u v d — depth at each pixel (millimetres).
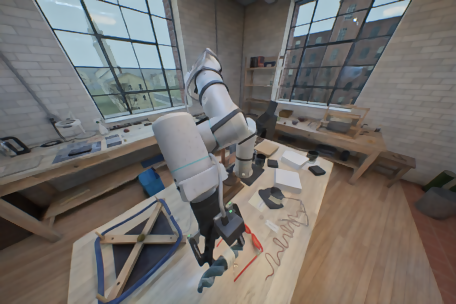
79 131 1565
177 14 1869
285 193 763
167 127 238
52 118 1340
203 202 247
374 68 1783
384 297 923
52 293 960
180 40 2057
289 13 2179
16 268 1088
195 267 473
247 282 437
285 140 2622
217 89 370
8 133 1225
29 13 1086
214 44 2437
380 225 1361
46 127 1374
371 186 1833
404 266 1070
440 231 1302
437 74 1436
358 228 1337
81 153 1186
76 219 1458
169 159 243
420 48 1448
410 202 1598
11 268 1089
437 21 1327
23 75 1170
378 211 1500
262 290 421
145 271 449
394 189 1781
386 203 1591
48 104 1328
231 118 305
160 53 2023
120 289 390
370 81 1802
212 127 313
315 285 980
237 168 883
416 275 1022
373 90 1814
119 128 1760
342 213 1483
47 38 1187
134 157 2151
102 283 395
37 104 1280
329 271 1049
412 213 1473
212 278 217
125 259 479
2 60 1078
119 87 1821
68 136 1515
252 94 3282
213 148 337
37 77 1225
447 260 1100
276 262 483
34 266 1099
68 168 1137
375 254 1143
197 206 248
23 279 1028
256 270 464
